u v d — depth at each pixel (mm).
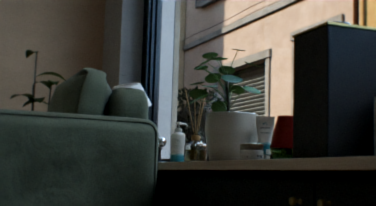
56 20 3523
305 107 1420
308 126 1402
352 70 1368
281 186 1395
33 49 3454
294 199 1308
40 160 1842
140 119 2007
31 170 1832
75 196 1871
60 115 1900
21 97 3402
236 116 1803
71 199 1865
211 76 1988
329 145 1327
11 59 3401
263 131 1792
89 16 3603
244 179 1556
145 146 1982
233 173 1613
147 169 1975
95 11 3620
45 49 3481
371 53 1391
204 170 1781
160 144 2614
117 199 1924
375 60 1393
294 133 1459
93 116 1944
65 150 1870
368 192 1125
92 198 1892
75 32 3560
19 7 3447
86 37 3583
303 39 1451
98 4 3632
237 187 1587
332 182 1225
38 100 3024
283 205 1382
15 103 3386
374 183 1112
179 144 2462
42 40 3479
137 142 1970
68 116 1908
